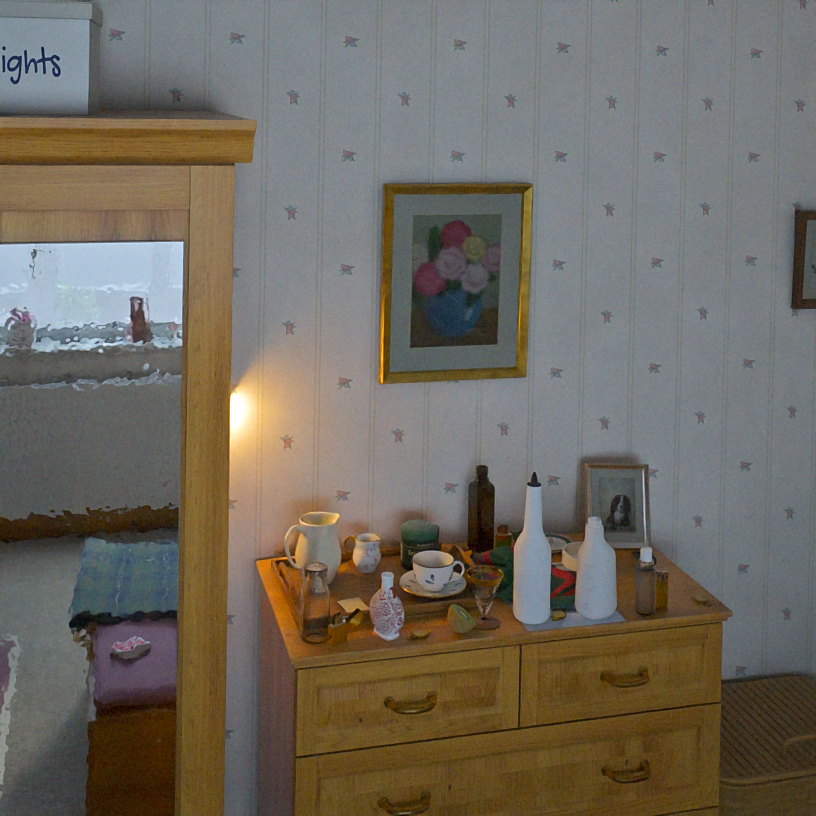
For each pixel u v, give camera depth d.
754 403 2.909
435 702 2.190
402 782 2.208
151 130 1.901
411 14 2.658
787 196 2.919
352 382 2.643
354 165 2.632
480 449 2.726
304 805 2.157
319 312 2.620
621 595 2.427
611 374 2.807
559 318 2.769
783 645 2.947
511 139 2.727
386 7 2.643
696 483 2.873
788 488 2.940
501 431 2.738
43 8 2.012
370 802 2.191
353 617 2.218
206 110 2.545
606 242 2.796
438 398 2.696
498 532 2.656
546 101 2.748
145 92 2.510
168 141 1.933
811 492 2.957
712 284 2.871
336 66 2.616
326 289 2.623
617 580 2.501
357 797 2.184
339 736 2.171
